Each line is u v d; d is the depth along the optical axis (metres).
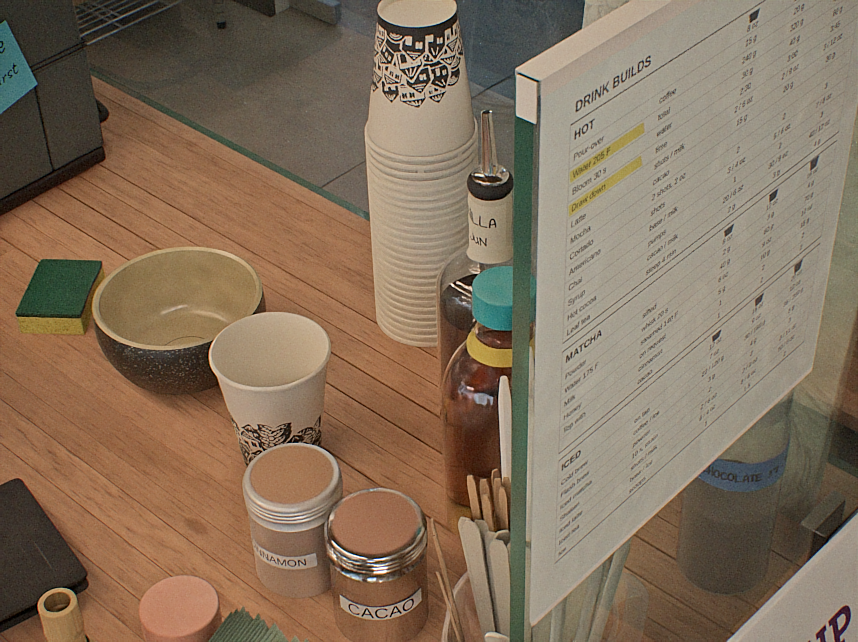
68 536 1.144
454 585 1.096
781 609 0.837
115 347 1.210
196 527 1.148
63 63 1.448
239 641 0.980
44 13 1.407
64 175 1.506
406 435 1.220
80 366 1.298
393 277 1.268
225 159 1.546
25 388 1.278
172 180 1.518
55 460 1.209
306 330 1.170
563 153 0.587
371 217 1.258
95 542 1.138
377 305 1.321
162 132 1.590
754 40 0.666
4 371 1.296
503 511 0.907
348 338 1.317
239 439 1.169
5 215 1.478
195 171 1.530
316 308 1.351
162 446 1.218
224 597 1.093
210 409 1.251
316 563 1.071
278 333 1.181
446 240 1.239
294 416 1.133
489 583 0.937
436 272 1.256
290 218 1.461
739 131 0.692
